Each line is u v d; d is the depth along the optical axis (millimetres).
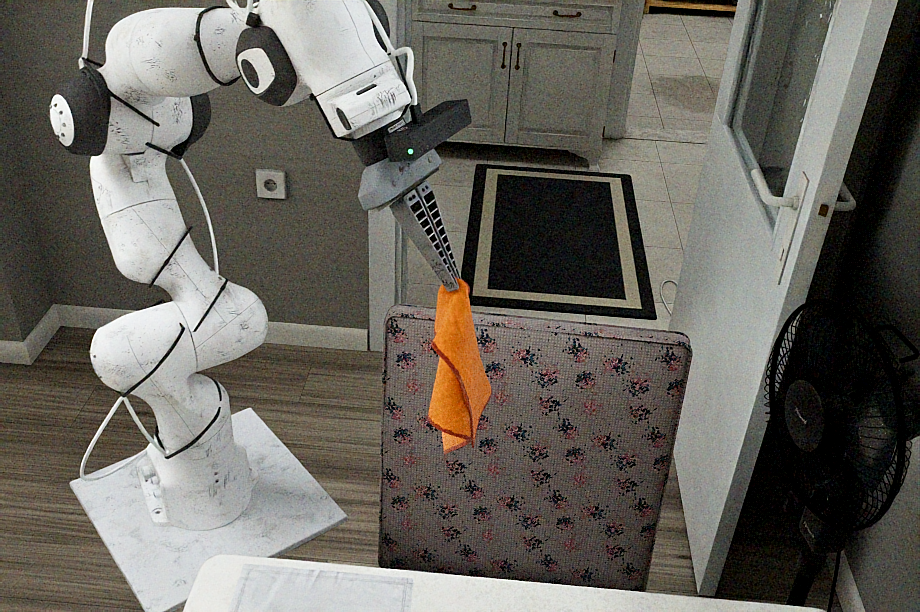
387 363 1476
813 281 2217
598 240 3608
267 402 2728
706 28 6034
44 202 2762
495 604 1239
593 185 4011
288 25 898
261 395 2753
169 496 1451
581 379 1439
